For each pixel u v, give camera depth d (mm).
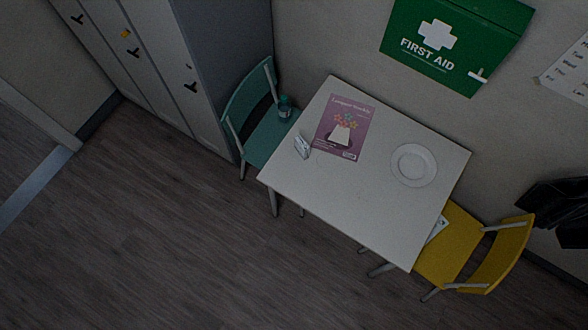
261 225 2346
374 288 2241
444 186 1679
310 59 1861
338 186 1666
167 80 1765
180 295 2202
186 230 2325
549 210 1654
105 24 1611
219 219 2352
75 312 2158
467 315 2205
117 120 2554
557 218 1638
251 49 1731
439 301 2226
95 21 1650
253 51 1760
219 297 2203
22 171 2421
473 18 1038
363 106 1792
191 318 2163
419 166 1701
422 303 2220
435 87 1532
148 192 2397
